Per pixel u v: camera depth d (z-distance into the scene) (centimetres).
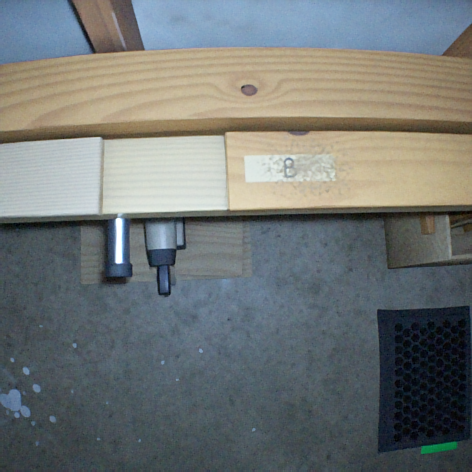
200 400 97.6
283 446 96.2
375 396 98.3
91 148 43.2
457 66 43.6
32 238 102.3
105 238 100.3
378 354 99.8
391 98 42.7
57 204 42.3
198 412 97.1
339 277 102.4
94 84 42.2
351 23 53.0
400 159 43.7
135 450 95.4
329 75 42.9
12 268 101.1
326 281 102.2
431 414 95.6
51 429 95.6
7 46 54.3
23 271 101.1
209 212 45.8
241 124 44.1
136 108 41.9
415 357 97.6
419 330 98.8
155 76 42.5
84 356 98.5
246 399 97.8
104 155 45.1
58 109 41.8
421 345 98.1
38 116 41.6
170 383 98.0
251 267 101.2
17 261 101.4
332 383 98.7
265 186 42.9
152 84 42.3
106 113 41.8
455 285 102.6
